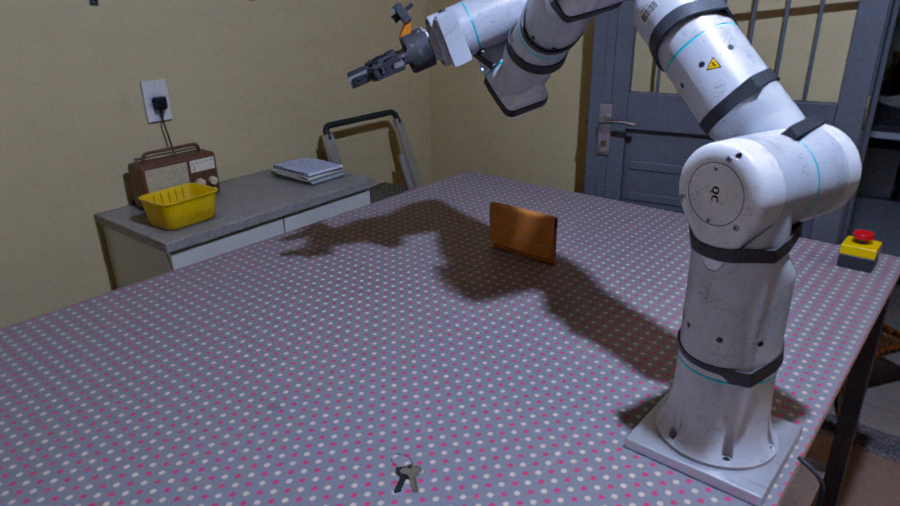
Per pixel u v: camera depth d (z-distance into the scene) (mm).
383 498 848
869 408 2400
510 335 1232
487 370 1122
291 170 2183
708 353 837
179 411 1030
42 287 1848
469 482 872
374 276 1492
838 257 1494
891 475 2080
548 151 2617
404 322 1287
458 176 2253
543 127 2598
